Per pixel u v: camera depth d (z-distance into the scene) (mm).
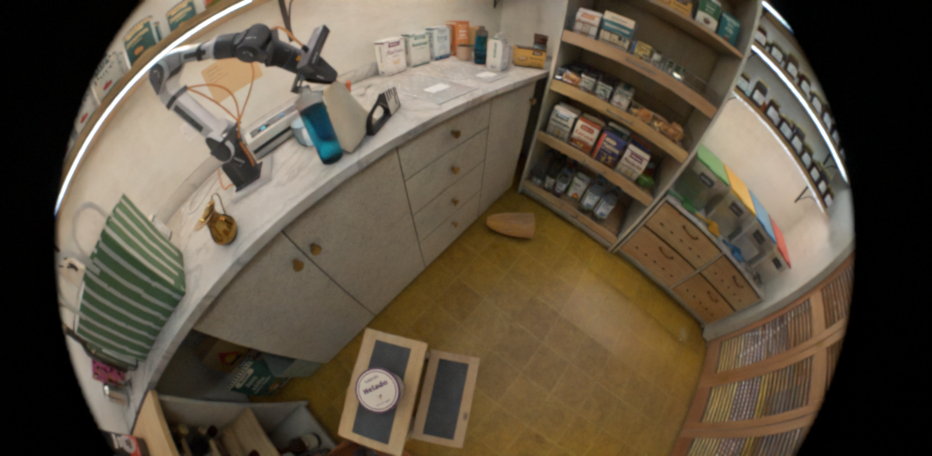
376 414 555
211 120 298
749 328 610
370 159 521
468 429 891
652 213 996
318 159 504
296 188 451
